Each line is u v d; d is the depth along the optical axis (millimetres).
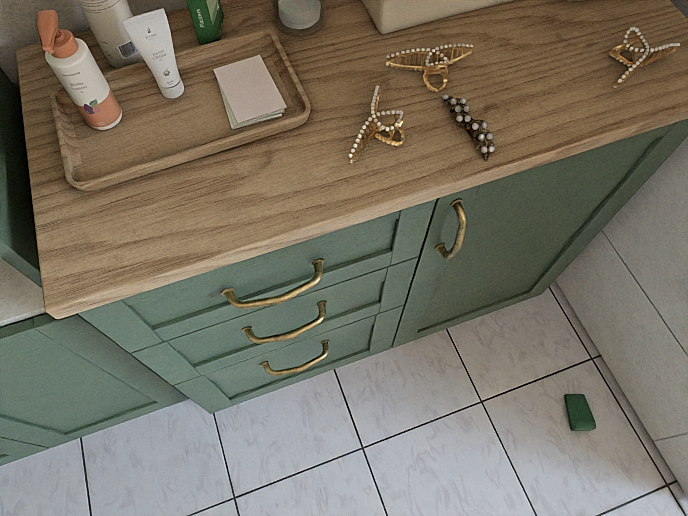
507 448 1274
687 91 671
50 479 1248
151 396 1142
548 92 672
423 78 670
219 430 1297
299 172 617
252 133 616
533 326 1416
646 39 715
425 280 930
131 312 645
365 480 1243
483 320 1424
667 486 1235
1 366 791
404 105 663
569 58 699
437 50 664
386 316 1036
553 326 1415
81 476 1251
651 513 1208
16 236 608
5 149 658
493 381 1348
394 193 602
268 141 638
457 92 673
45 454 1274
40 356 808
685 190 948
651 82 678
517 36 719
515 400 1326
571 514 1208
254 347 920
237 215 590
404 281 896
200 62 690
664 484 1236
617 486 1234
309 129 646
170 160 602
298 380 1233
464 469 1253
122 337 697
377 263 786
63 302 543
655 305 1115
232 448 1278
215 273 635
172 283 619
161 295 649
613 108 659
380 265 797
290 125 632
